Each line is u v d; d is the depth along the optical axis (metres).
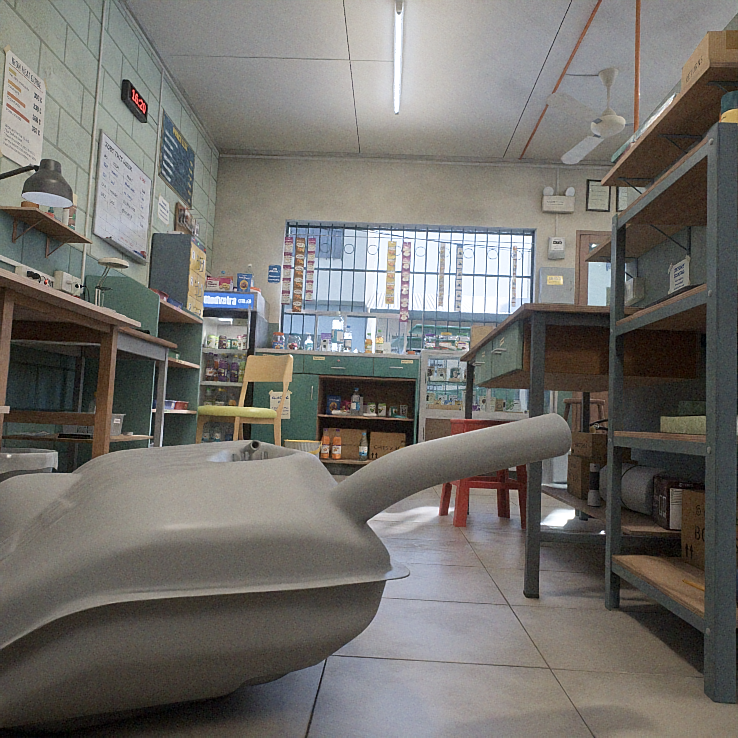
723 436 1.094
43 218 2.681
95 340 2.395
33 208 2.576
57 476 1.107
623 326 1.567
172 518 0.804
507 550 2.264
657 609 1.600
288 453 1.099
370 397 5.443
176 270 4.177
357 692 1.035
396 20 3.619
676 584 1.310
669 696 1.078
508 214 5.549
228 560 0.802
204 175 5.281
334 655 1.193
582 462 2.347
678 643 1.349
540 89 4.419
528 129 5.024
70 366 3.215
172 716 0.925
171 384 4.051
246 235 5.605
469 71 4.235
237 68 4.332
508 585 1.771
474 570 1.932
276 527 0.837
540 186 5.560
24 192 2.033
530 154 5.486
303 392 4.874
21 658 0.726
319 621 0.854
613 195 5.534
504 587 1.747
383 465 0.950
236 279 5.578
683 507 1.547
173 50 4.150
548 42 3.875
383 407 5.182
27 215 2.654
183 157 4.730
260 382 4.890
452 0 3.530
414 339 7.937
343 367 4.880
